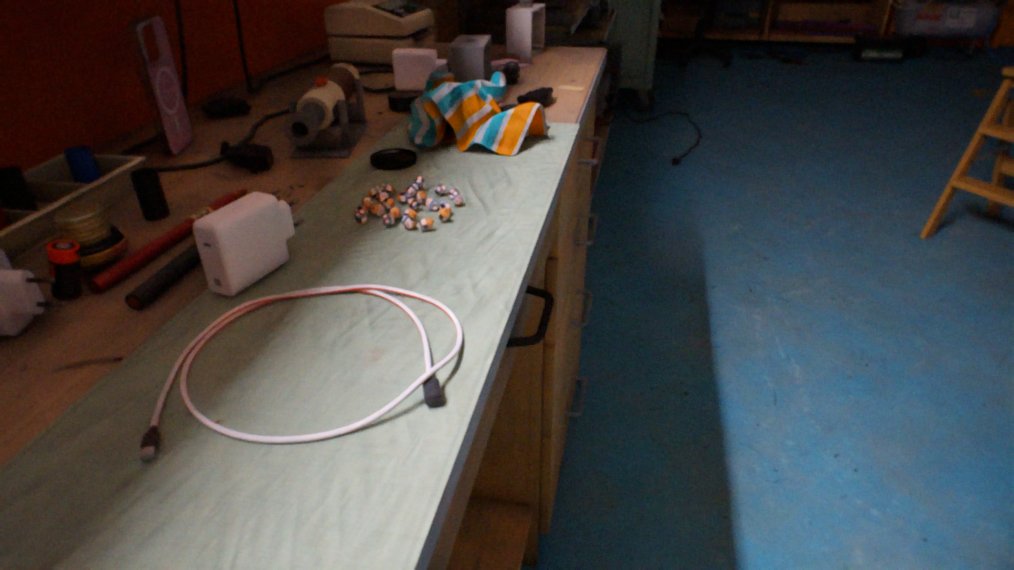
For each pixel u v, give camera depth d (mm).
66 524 325
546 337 1021
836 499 1438
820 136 3563
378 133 858
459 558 1112
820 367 1837
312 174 733
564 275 1060
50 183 650
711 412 1682
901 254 2402
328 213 640
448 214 612
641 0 3625
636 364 1855
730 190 2930
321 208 650
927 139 3505
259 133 862
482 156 775
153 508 333
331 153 784
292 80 1108
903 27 5178
